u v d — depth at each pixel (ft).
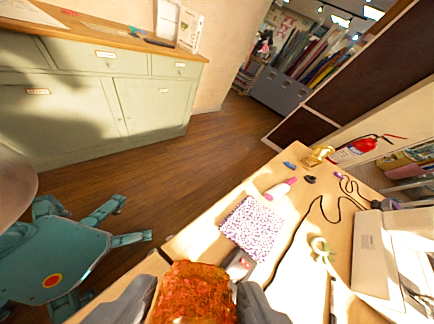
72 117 2.396
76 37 1.629
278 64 8.872
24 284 1.498
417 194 9.418
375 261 1.259
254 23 4.318
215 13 3.410
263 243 1.173
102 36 1.847
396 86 3.584
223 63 4.937
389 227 1.494
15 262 1.572
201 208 3.581
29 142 2.321
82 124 2.602
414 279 1.195
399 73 3.444
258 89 10.078
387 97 3.778
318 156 2.150
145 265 0.873
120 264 2.414
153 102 3.154
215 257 1.031
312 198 1.864
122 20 2.564
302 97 8.771
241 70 9.396
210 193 3.967
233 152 5.587
